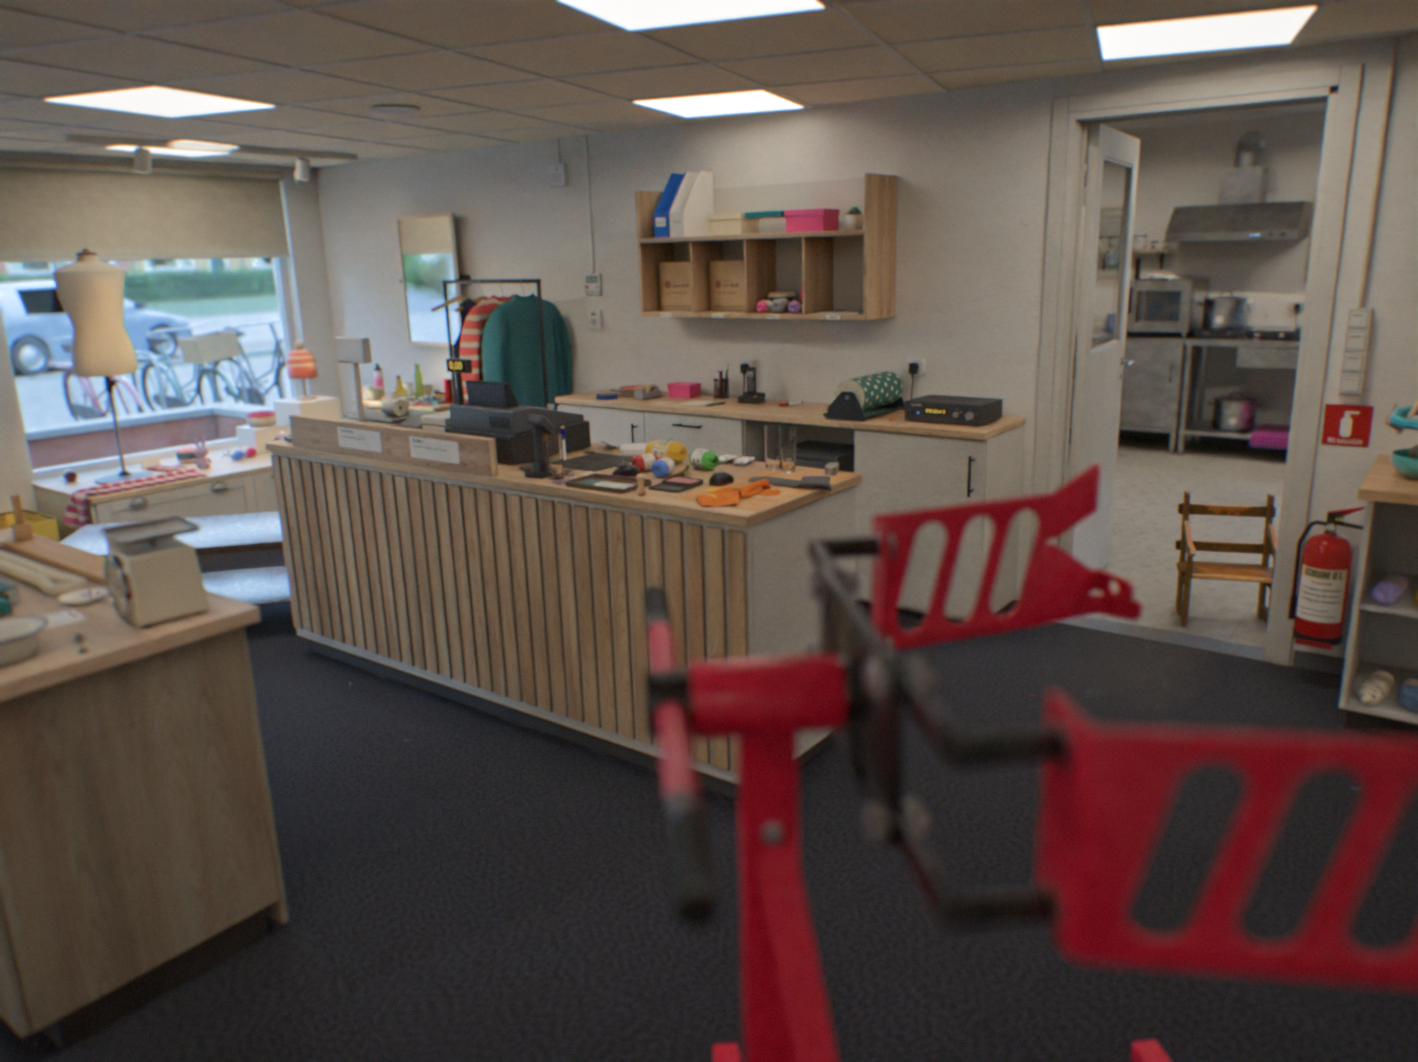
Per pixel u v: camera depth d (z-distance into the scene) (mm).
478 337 5587
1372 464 3722
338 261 7084
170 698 2276
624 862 2841
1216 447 8341
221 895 2436
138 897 2277
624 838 2958
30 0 2518
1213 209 7827
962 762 910
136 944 2287
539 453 3379
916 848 1044
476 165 6089
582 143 5574
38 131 4855
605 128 5312
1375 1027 2176
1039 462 4440
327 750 3543
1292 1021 2198
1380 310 3606
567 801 3168
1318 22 3175
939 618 1686
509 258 6096
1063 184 4131
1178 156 8173
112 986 2256
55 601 2471
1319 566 3733
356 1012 2298
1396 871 2708
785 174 4881
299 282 7031
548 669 3474
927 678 1069
